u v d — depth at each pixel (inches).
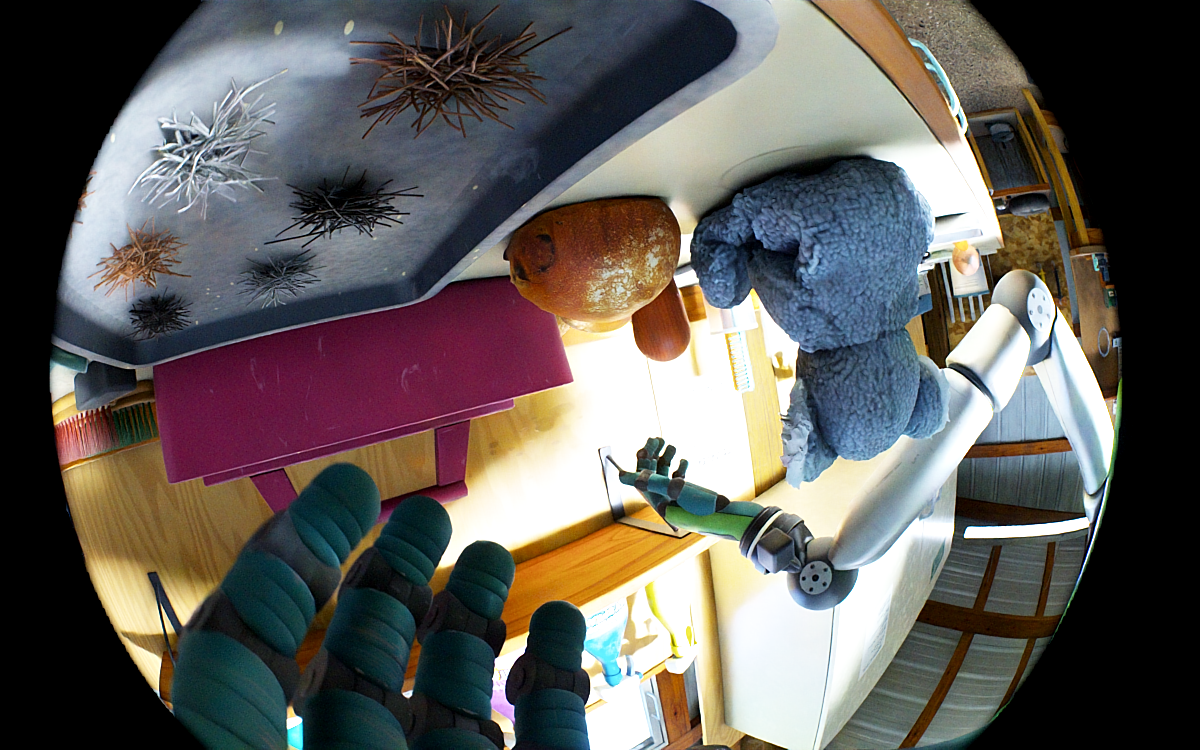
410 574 3.01
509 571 3.90
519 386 15.72
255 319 9.32
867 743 42.36
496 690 19.96
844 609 25.88
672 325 13.50
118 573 11.28
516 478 27.16
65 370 5.08
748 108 5.80
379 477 22.71
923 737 35.73
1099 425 7.26
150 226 3.51
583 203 9.48
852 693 29.18
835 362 10.06
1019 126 52.37
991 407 11.38
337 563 2.23
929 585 43.09
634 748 39.90
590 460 30.10
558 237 9.38
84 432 8.09
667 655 32.85
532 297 10.70
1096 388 7.71
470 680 2.84
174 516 15.41
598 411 30.71
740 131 6.71
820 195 8.08
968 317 88.11
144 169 2.39
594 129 4.60
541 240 9.54
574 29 3.34
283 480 14.58
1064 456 63.21
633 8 3.09
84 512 9.95
